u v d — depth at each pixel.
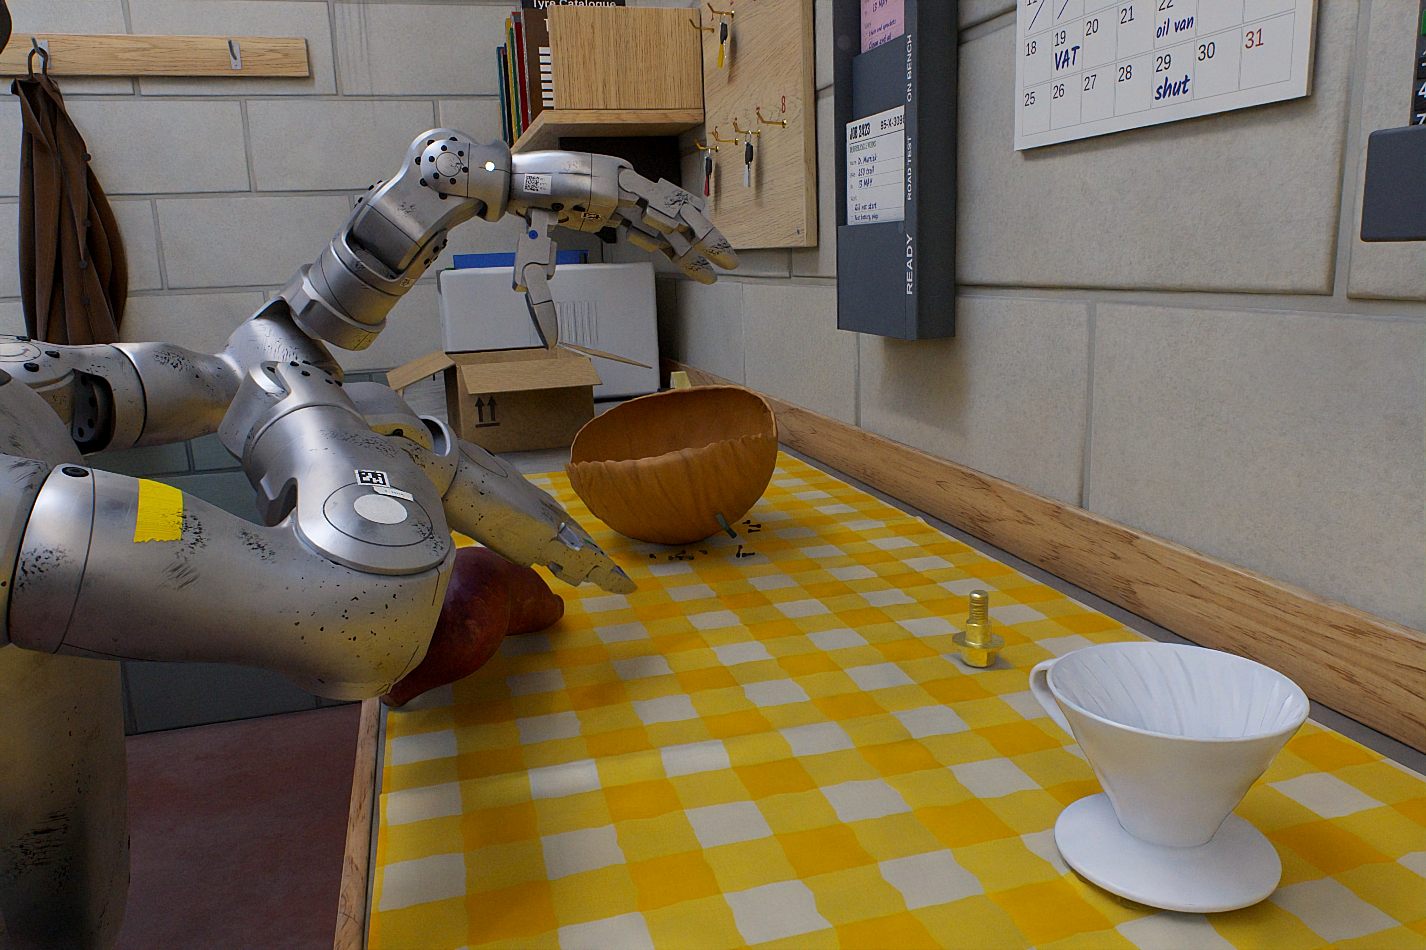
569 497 1.197
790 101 1.312
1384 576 0.573
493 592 0.652
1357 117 0.566
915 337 0.967
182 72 2.452
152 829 2.260
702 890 0.448
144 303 2.540
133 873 2.096
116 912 0.524
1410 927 0.407
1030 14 0.827
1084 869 0.435
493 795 0.532
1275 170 0.619
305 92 2.549
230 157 2.532
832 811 0.507
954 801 0.512
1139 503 0.766
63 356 0.613
